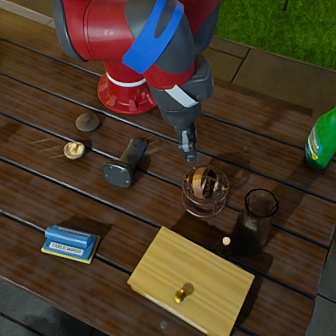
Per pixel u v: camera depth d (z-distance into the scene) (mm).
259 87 2309
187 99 650
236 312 821
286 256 960
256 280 928
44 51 1342
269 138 1163
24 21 1420
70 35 589
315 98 2262
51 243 949
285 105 1635
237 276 860
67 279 926
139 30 544
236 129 1171
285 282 927
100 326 872
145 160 1107
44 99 1227
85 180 1070
